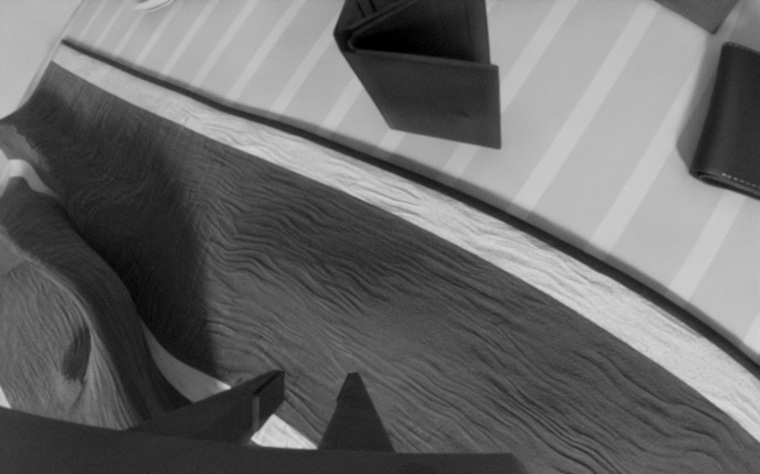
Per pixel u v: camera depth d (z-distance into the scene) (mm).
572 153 231
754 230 189
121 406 202
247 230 278
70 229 305
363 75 205
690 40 218
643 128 220
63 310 346
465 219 239
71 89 404
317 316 238
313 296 239
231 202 297
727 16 212
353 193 265
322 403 246
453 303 227
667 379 189
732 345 181
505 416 207
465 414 216
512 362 213
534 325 215
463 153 253
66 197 318
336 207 266
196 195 312
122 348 223
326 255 248
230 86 327
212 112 322
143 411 206
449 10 193
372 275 236
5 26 466
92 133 373
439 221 243
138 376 227
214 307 273
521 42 253
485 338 220
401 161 266
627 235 212
